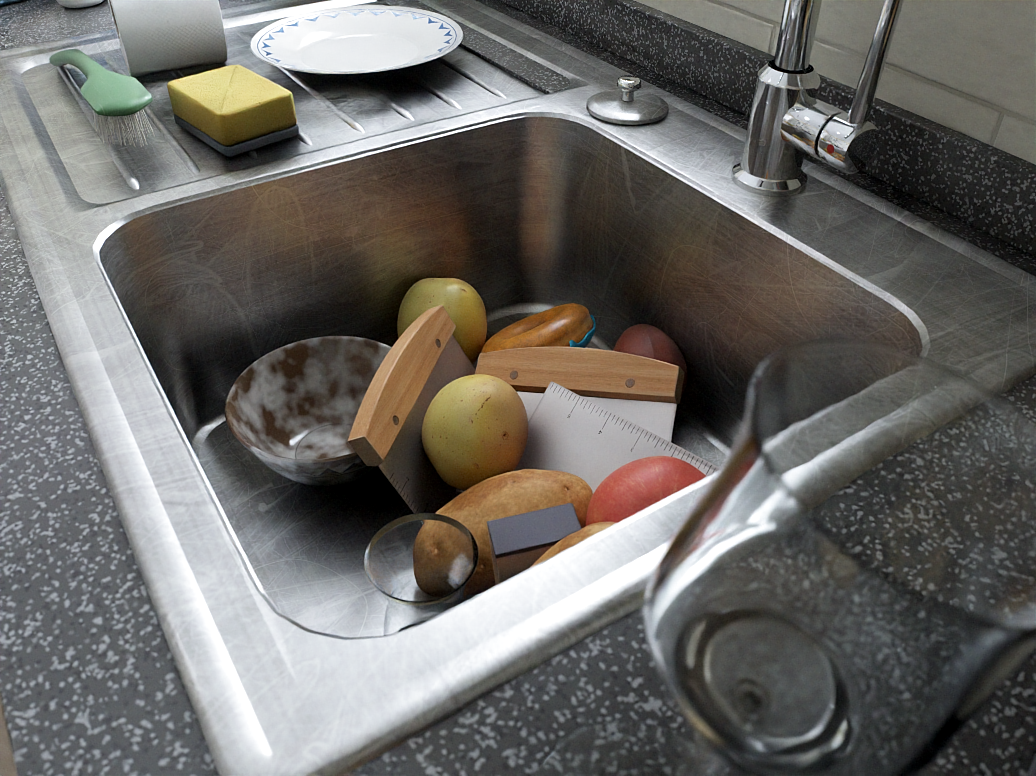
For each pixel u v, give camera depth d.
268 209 0.625
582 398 0.589
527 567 0.483
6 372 0.444
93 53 0.841
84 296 0.494
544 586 0.338
